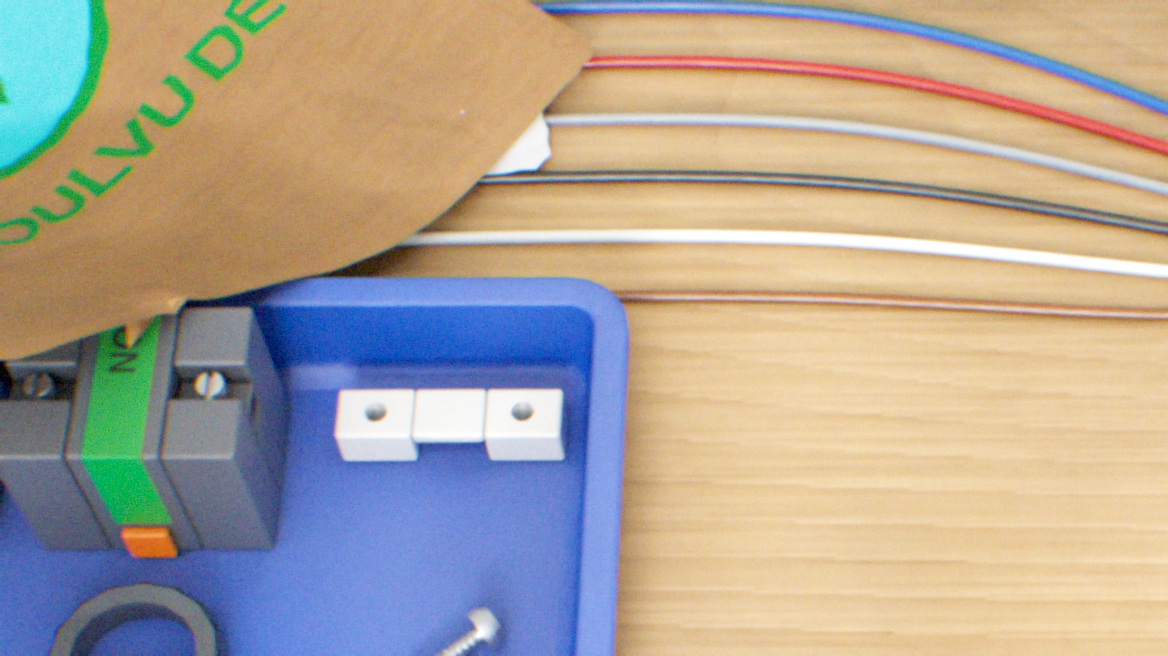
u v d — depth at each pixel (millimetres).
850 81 516
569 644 457
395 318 471
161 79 509
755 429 481
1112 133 508
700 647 461
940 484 476
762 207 503
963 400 484
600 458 453
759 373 486
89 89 509
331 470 474
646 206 503
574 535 467
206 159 501
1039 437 480
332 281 469
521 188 505
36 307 446
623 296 491
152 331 448
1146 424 481
